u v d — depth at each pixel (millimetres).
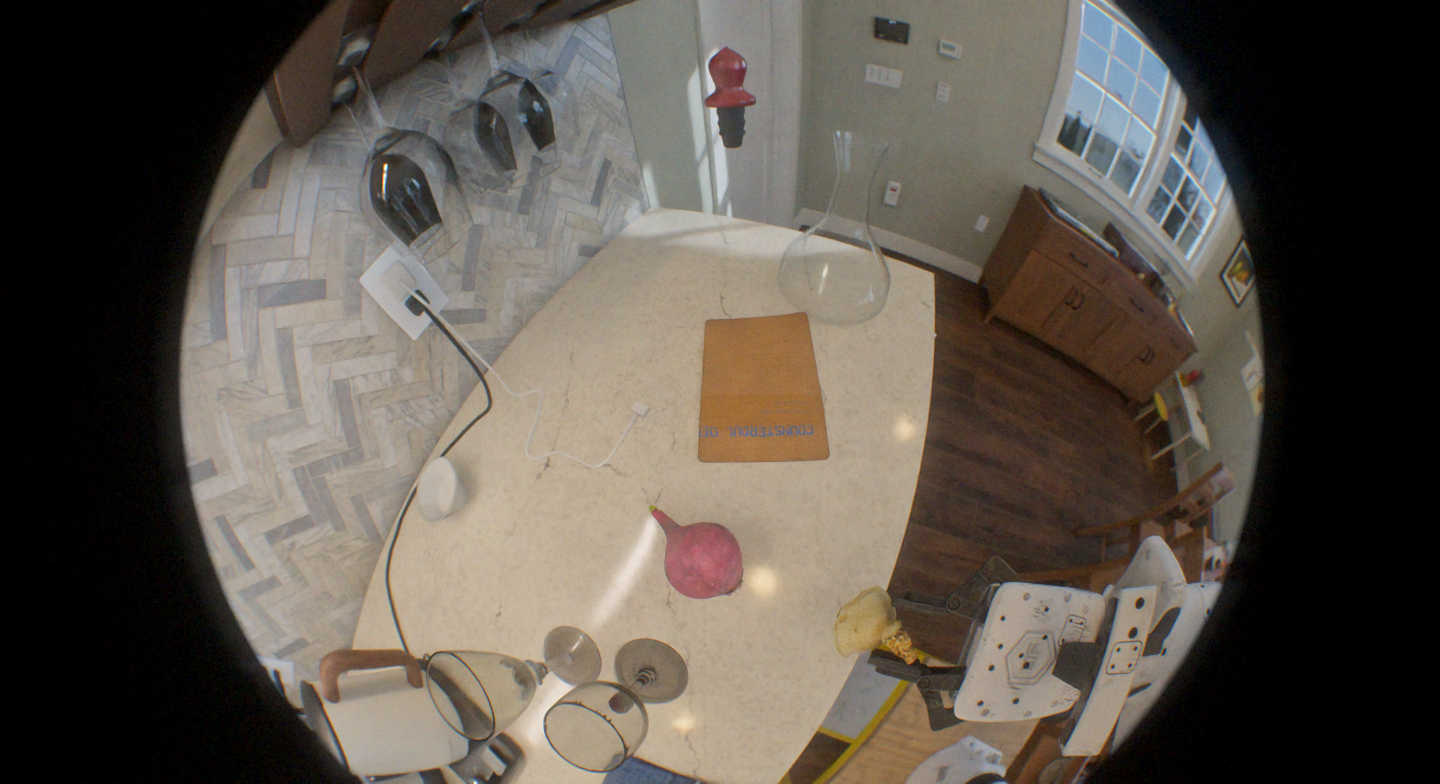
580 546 289
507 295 425
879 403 356
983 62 665
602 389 398
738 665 216
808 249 531
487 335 413
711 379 388
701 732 173
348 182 128
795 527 290
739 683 205
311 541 129
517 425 376
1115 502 763
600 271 543
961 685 92
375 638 166
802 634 229
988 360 1405
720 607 251
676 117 597
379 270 212
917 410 346
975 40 585
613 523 303
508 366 436
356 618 168
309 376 147
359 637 152
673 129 611
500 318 427
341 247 153
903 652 130
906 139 1308
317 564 128
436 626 212
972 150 1121
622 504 314
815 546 277
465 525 297
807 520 292
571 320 477
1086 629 55
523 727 154
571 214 478
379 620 188
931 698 102
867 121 1340
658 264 535
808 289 472
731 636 234
